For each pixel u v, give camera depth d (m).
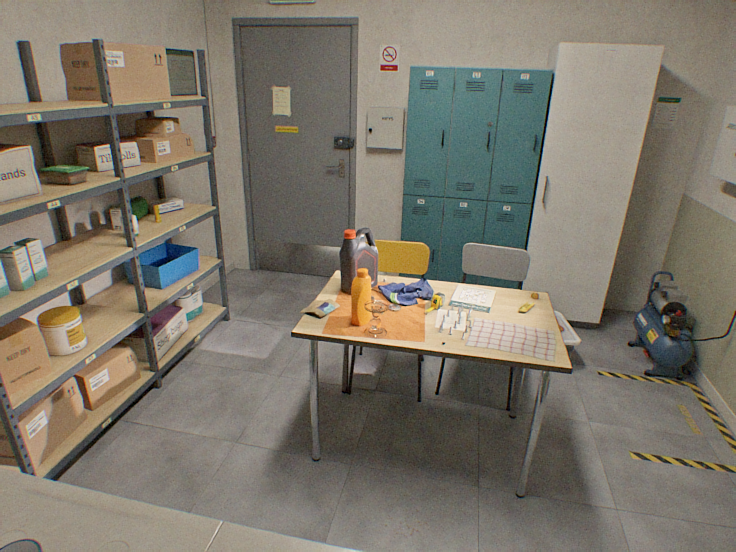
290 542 0.869
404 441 2.416
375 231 4.085
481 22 3.309
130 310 2.590
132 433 2.411
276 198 4.165
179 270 2.967
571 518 1.997
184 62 3.389
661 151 3.376
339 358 3.118
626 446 2.406
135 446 2.327
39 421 2.018
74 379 2.227
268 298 3.929
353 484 2.149
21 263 1.883
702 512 2.026
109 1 2.630
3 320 1.733
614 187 3.096
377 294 2.300
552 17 3.205
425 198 3.381
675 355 2.836
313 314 2.089
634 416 2.629
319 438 2.232
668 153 3.371
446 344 1.883
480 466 2.266
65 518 0.897
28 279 1.926
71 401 2.211
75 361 2.117
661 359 2.883
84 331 2.246
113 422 2.484
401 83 3.580
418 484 2.158
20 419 1.926
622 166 3.037
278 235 4.300
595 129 2.988
